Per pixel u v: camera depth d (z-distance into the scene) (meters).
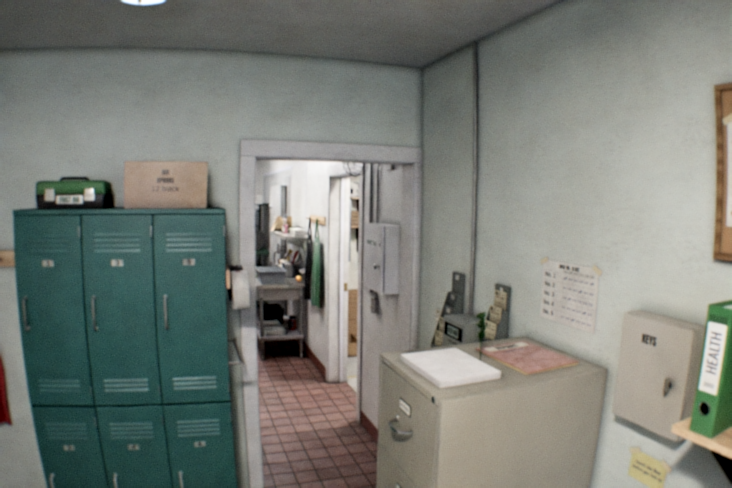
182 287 2.029
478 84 2.262
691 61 1.187
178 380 2.043
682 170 1.249
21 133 2.108
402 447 1.548
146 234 1.963
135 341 1.970
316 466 3.306
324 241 5.062
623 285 1.470
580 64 1.623
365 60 2.664
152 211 1.966
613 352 1.500
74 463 1.887
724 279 1.120
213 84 2.433
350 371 5.360
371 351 3.795
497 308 2.076
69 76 2.172
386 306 3.502
